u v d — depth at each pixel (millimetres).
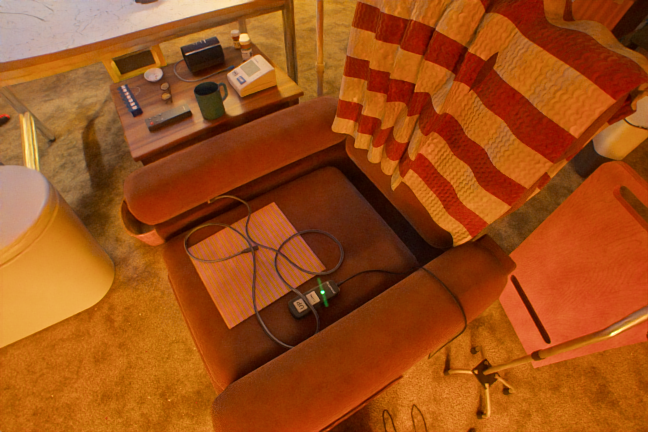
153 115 1002
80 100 2024
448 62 579
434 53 573
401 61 643
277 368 597
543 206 1627
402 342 624
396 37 657
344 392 577
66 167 1691
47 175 1656
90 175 1660
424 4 555
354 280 849
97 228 1478
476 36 501
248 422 535
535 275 1092
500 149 565
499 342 1245
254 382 581
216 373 723
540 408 1109
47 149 1765
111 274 1320
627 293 765
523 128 512
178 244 890
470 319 698
